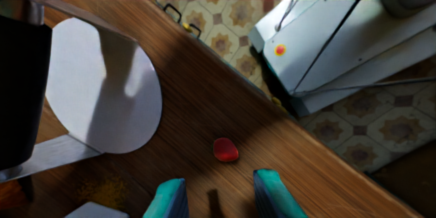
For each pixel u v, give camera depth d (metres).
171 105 0.176
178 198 0.076
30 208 0.268
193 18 0.970
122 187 0.220
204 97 0.164
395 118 0.833
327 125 0.908
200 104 0.167
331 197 0.153
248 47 0.924
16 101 0.127
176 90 0.170
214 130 0.169
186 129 0.177
